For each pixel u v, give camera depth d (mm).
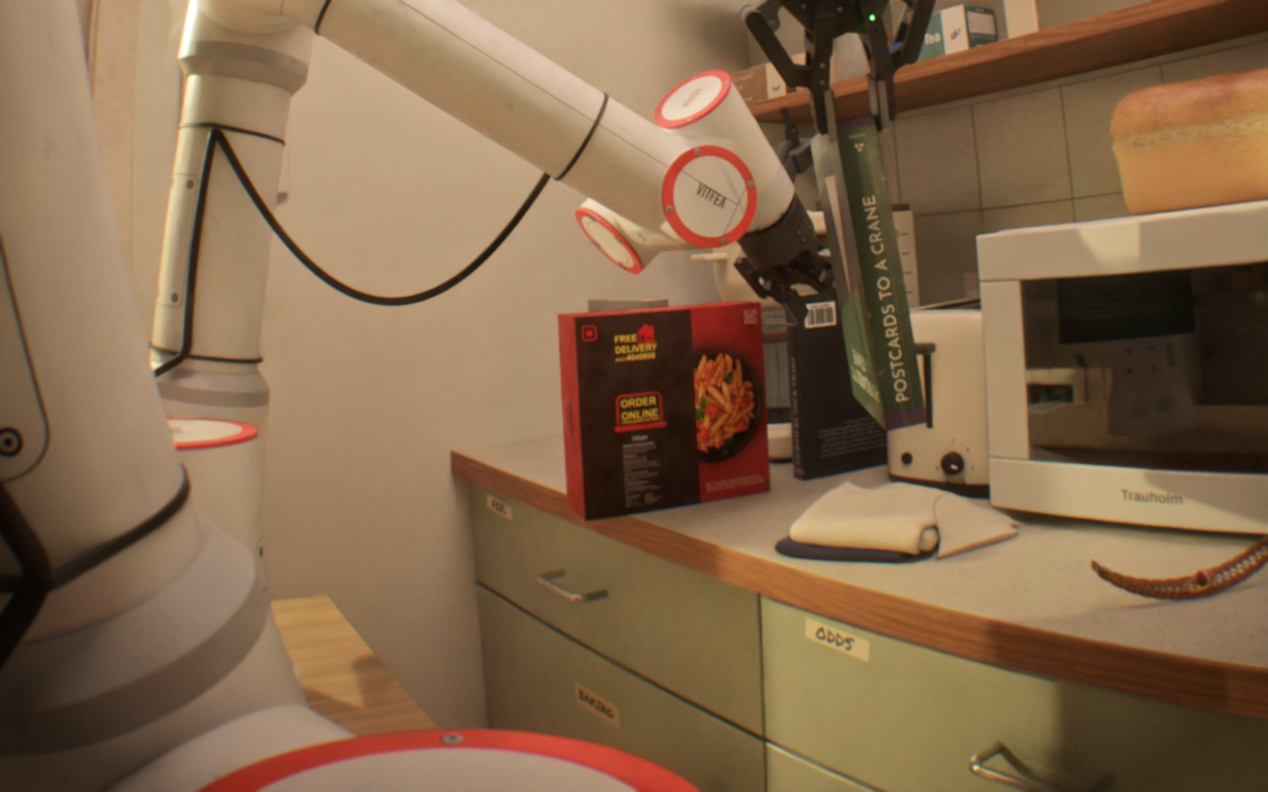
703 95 885
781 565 738
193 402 677
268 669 218
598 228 839
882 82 637
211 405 683
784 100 1339
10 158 199
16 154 201
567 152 717
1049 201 1212
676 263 1577
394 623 1183
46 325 198
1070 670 507
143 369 229
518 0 1514
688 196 727
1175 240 685
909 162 1422
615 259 867
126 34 1156
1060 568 641
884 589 655
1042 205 1221
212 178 733
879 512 782
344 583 1161
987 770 526
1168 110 818
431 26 692
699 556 825
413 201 1348
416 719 566
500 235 760
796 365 1058
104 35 1139
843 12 624
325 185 1280
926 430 925
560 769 180
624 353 969
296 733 197
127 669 181
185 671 191
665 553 867
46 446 190
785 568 732
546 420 1386
